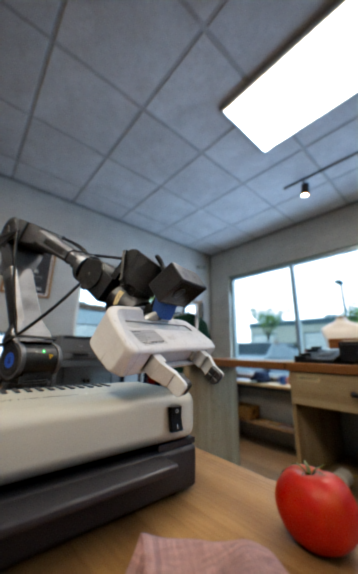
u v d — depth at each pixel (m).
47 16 1.296
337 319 2.519
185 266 3.964
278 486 0.224
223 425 1.916
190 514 0.243
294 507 0.204
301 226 3.222
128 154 2.192
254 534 0.218
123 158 2.239
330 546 0.185
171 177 2.475
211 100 1.708
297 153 2.139
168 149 2.128
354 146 2.055
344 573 0.181
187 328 0.400
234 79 1.574
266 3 1.230
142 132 1.969
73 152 2.184
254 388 2.981
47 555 0.191
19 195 2.555
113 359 0.244
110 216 3.209
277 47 1.405
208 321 4.074
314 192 2.646
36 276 2.509
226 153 2.157
